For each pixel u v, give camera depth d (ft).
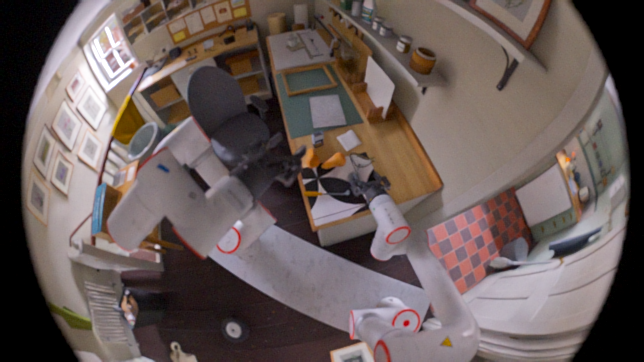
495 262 4.700
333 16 4.745
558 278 1.548
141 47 4.381
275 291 2.594
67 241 1.809
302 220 5.745
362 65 3.901
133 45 3.645
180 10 4.084
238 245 2.225
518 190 5.762
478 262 5.025
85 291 1.887
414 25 2.215
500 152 1.657
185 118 7.097
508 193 6.091
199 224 0.866
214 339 4.034
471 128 2.014
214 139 4.936
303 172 3.095
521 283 2.835
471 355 0.618
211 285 4.793
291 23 6.593
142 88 4.736
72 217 2.460
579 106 0.425
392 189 2.990
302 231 5.604
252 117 5.245
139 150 4.501
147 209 0.721
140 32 3.745
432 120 2.734
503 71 1.251
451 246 5.328
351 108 3.707
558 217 3.666
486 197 2.012
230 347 3.979
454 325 0.861
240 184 1.076
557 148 0.874
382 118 3.574
